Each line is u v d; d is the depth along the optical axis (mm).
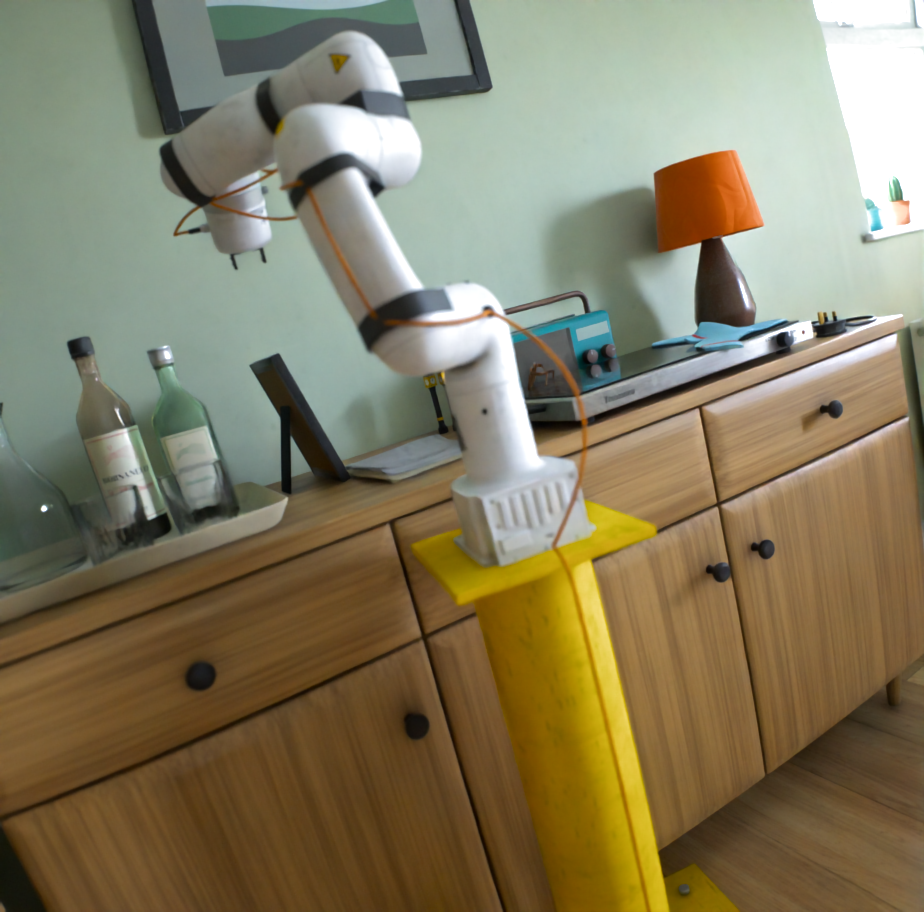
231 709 823
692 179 1402
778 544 1191
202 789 813
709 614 1134
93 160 1108
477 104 1389
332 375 1304
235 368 1230
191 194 819
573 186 1496
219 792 822
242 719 842
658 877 867
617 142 1537
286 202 1247
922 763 1290
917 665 1600
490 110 1402
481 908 989
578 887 835
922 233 2049
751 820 1305
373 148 689
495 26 1393
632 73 1543
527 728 799
